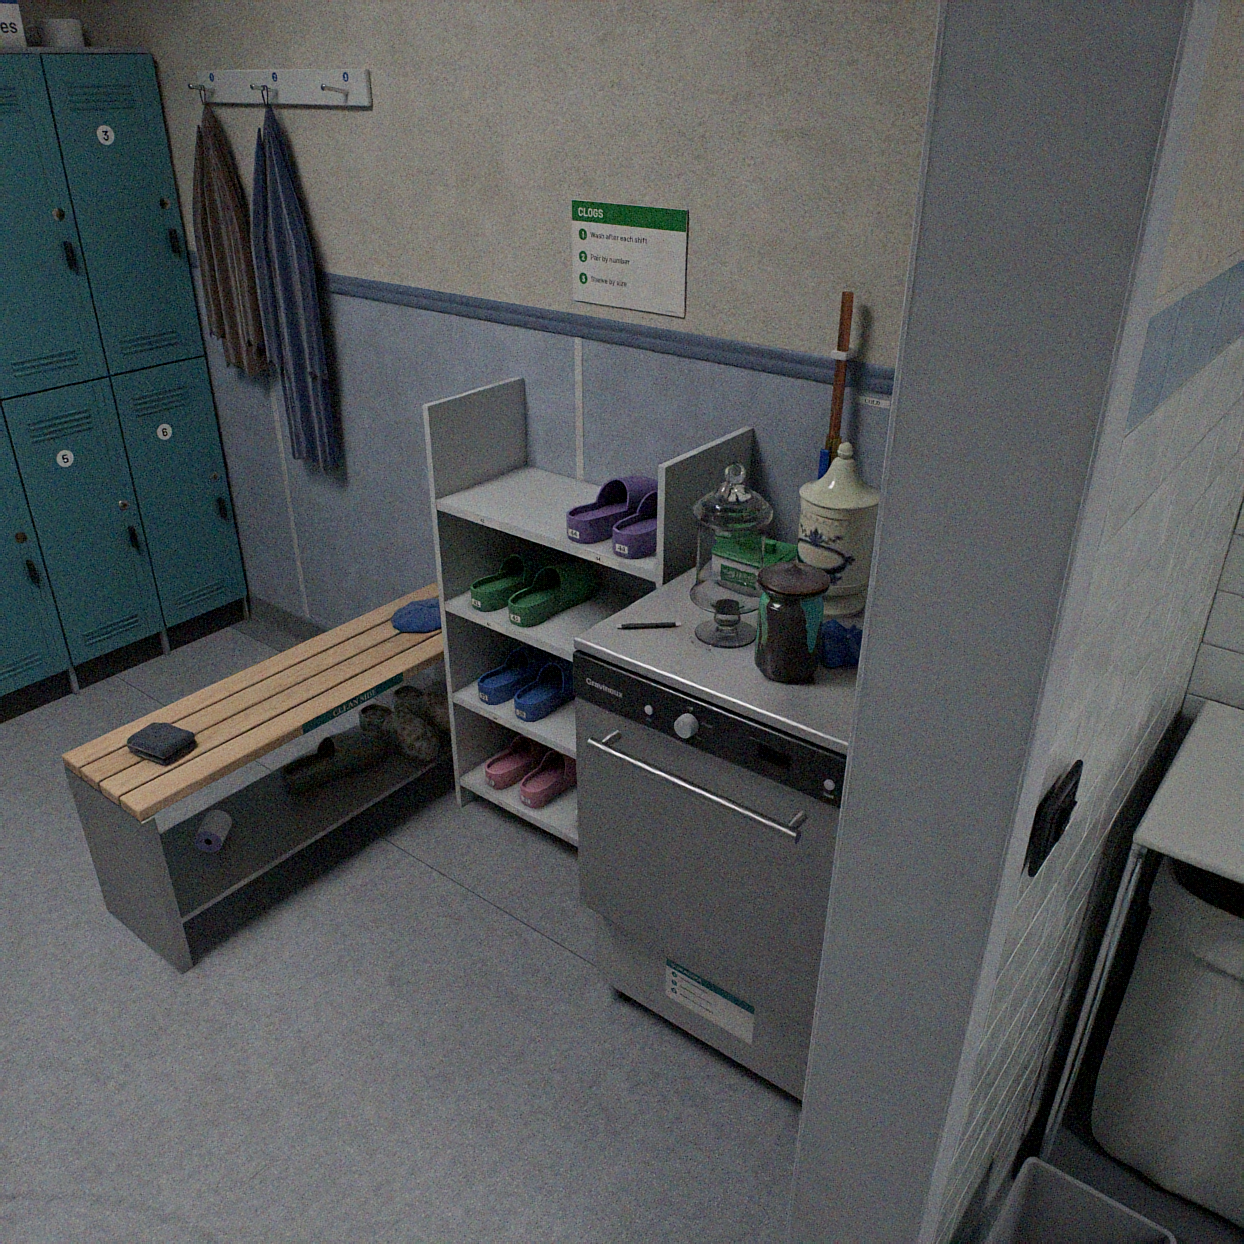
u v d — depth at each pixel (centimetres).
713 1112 199.9
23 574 306.2
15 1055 210.6
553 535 222.9
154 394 321.8
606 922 212.4
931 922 101.0
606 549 216.5
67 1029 216.5
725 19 188.7
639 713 174.8
